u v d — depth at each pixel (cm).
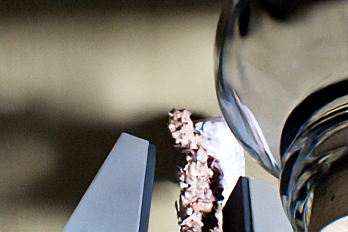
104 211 13.4
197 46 17.5
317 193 7.6
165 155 19.4
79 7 17.4
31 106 19.1
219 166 17.1
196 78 18.0
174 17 17.2
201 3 16.9
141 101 18.6
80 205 13.3
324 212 7.1
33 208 21.0
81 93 18.7
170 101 18.4
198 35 17.4
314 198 7.7
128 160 15.1
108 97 18.6
